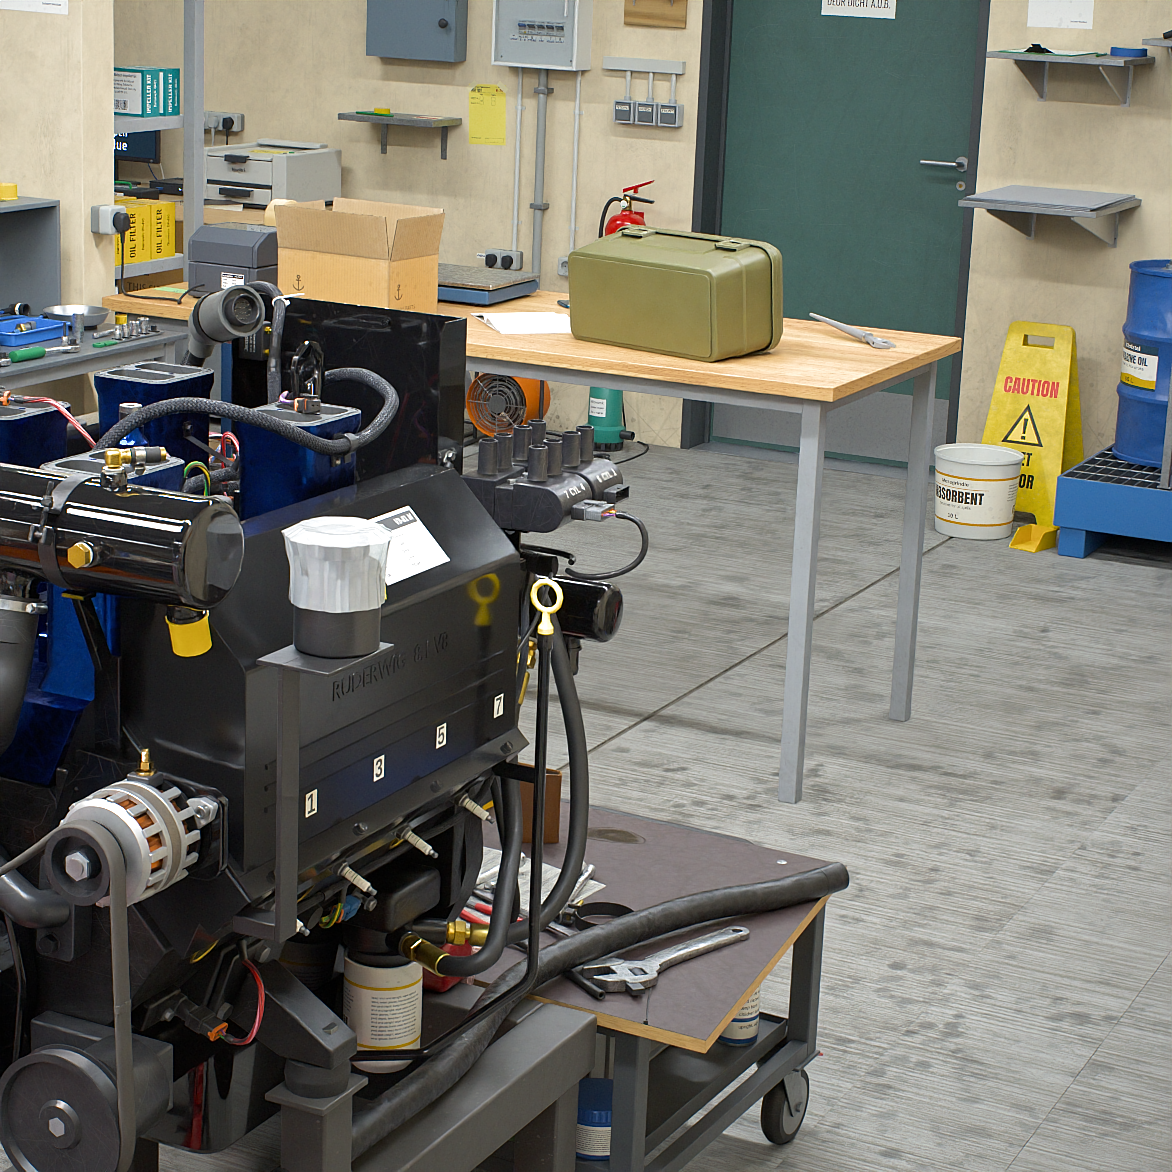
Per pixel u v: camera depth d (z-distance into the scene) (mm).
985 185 8278
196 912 2475
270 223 6311
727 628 6708
